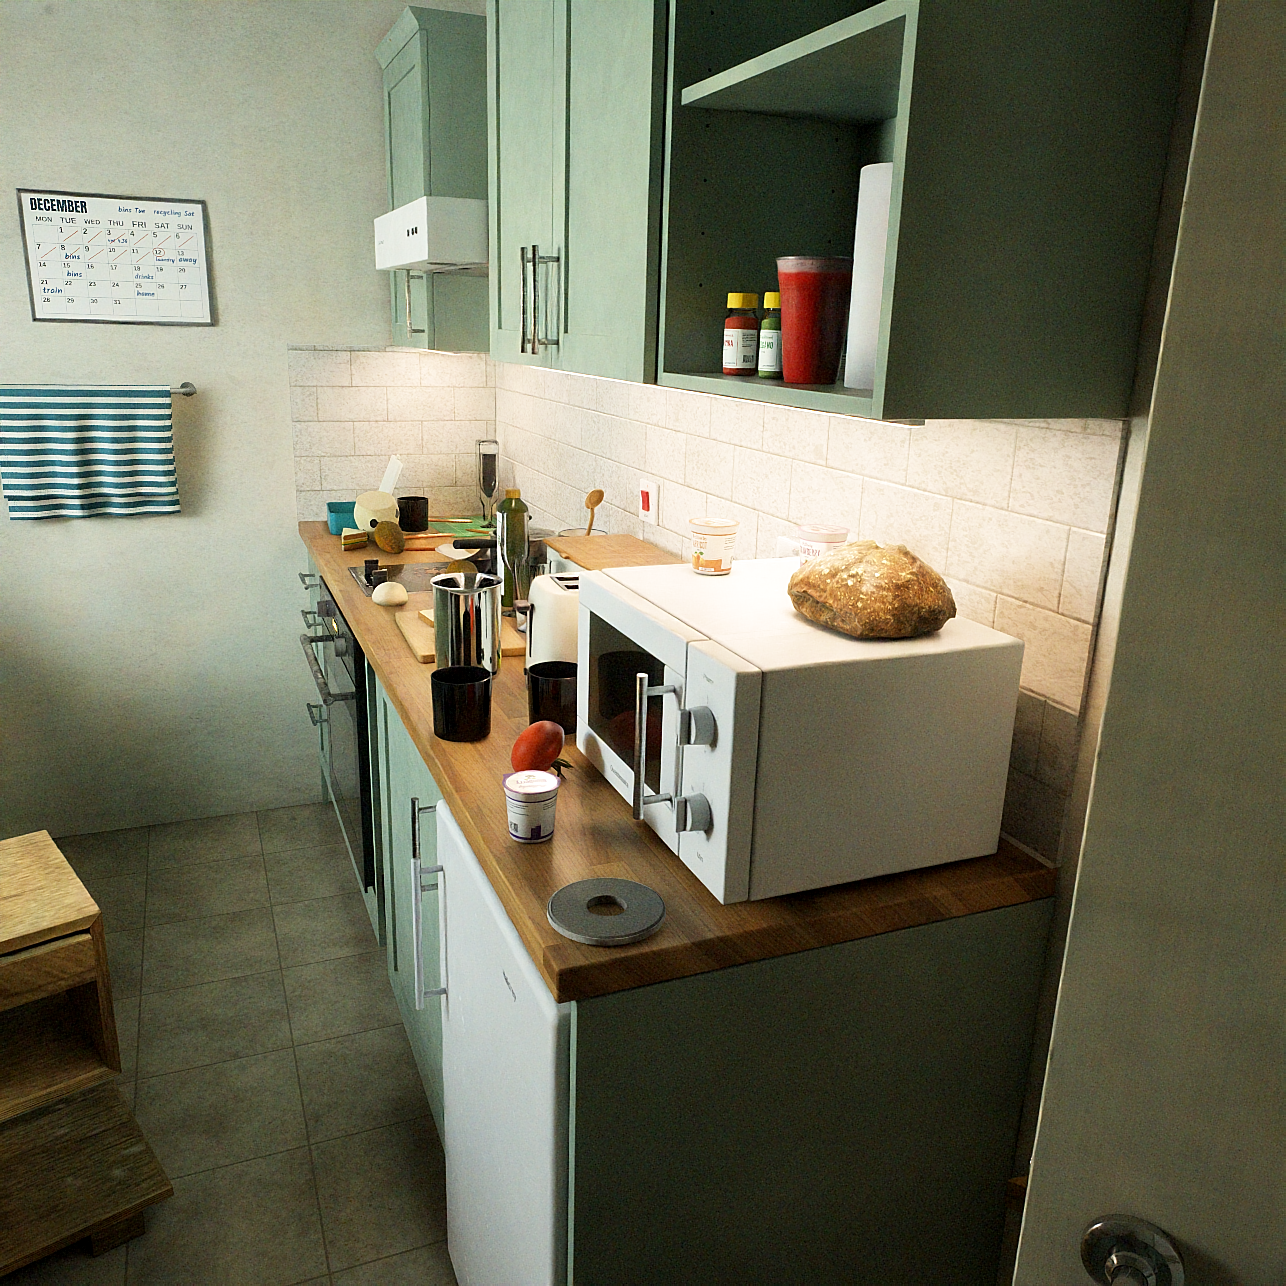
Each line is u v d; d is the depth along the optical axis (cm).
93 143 274.0
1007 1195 62.3
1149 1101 55.9
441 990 157.2
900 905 116.1
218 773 329.2
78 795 315.3
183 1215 185.4
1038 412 105.5
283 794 338.8
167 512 299.3
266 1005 242.3
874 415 99.8
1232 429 47.0
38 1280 172.2
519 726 162.3
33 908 164.3
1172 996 54.0
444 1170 196.9
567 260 169.7
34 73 265.5
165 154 280.6
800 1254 125.0
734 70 121.1
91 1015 173.7
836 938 113.8
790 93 125.5
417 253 213.2
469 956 139.8
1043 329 103.0
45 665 302.5
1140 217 103.8
